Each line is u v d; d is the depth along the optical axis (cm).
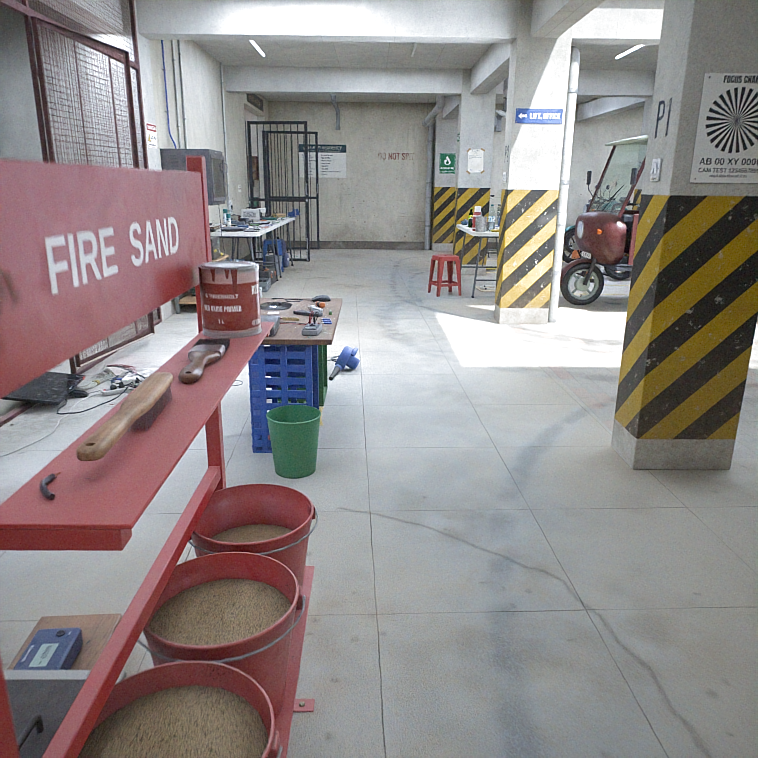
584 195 1257.0
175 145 615.5
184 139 668.1
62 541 53.0
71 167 69.3
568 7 441.5
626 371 301.1
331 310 356.3
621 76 855.4
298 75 851.8
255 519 139.9
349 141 1225.1
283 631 97.6
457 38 537.8
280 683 101.9
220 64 820.4
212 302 114.5
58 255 66.5
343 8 526.3
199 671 87.2
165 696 85.3
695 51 244.5
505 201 575.2
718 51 244.6
